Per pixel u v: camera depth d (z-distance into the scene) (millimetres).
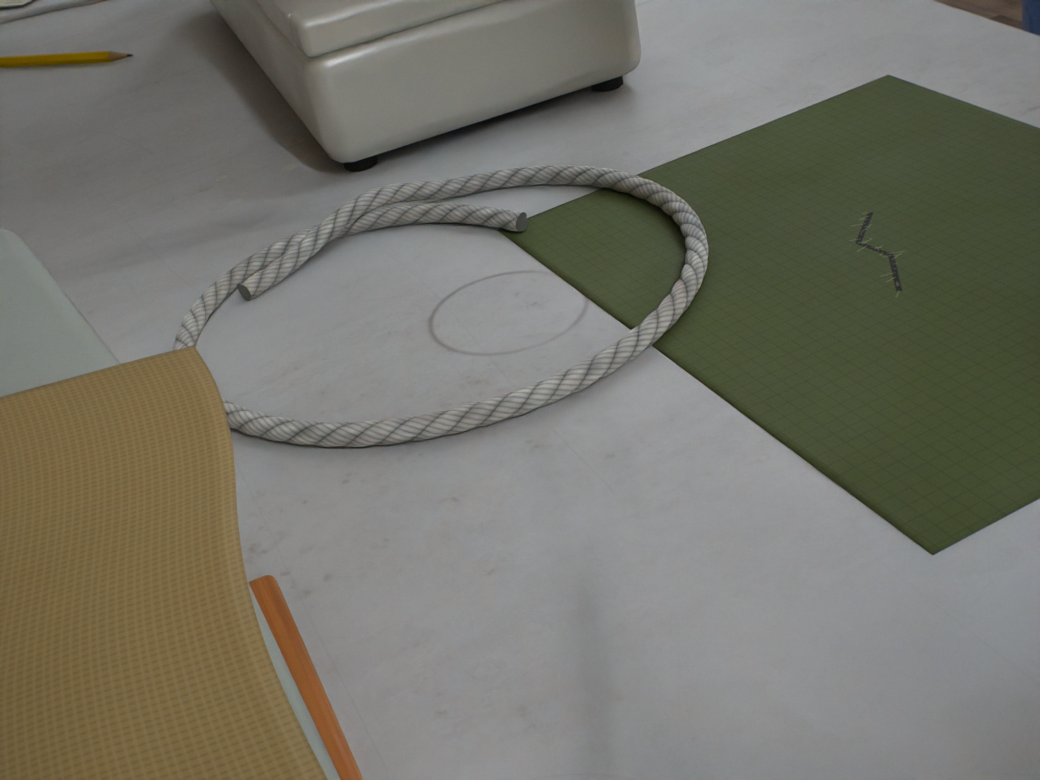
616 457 448
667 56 744
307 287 592
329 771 205
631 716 353
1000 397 436
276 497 465
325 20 636
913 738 331
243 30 820
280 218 658
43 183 758
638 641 376
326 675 387
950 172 570
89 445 285
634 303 528
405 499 450
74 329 336
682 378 479
